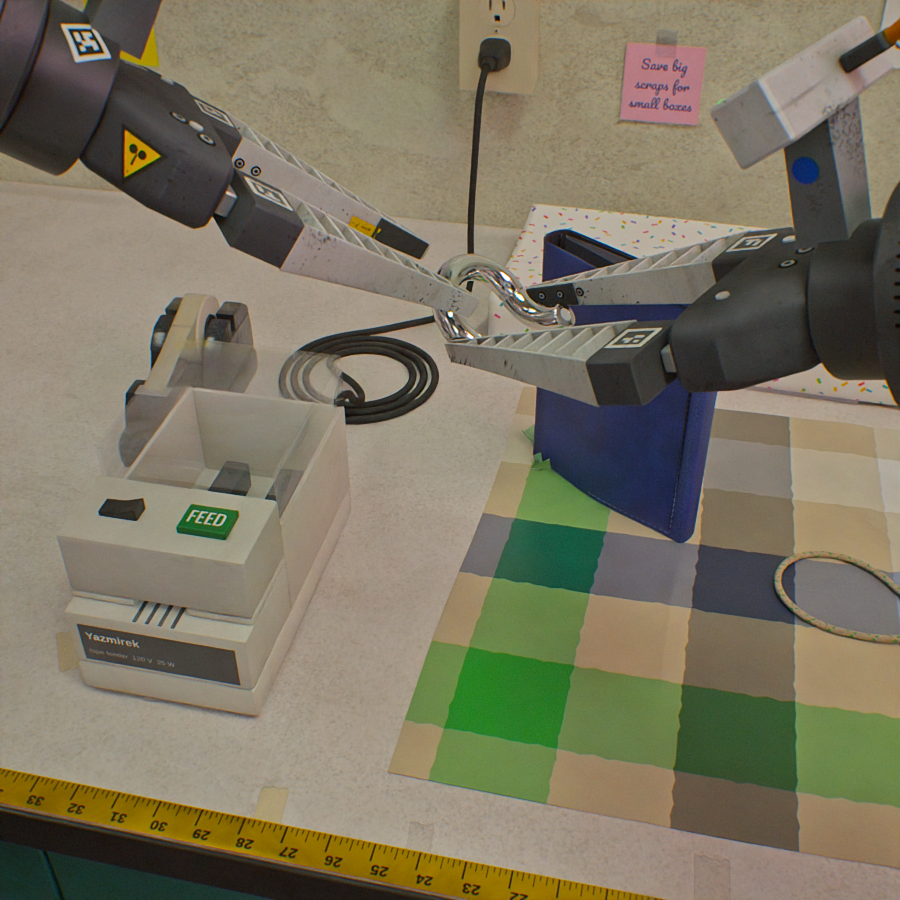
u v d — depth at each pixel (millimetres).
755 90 387
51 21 420
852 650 735
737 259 517
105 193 1313
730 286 463
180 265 1169
